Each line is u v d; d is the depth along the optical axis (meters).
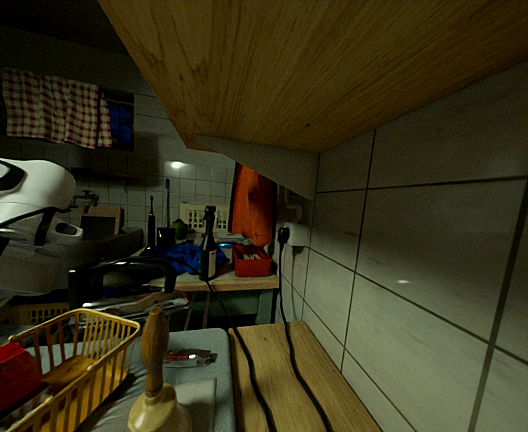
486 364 0.148
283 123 0.269
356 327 0.282
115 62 1.380
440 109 0.188
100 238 1.409
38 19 1.145
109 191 1.474
